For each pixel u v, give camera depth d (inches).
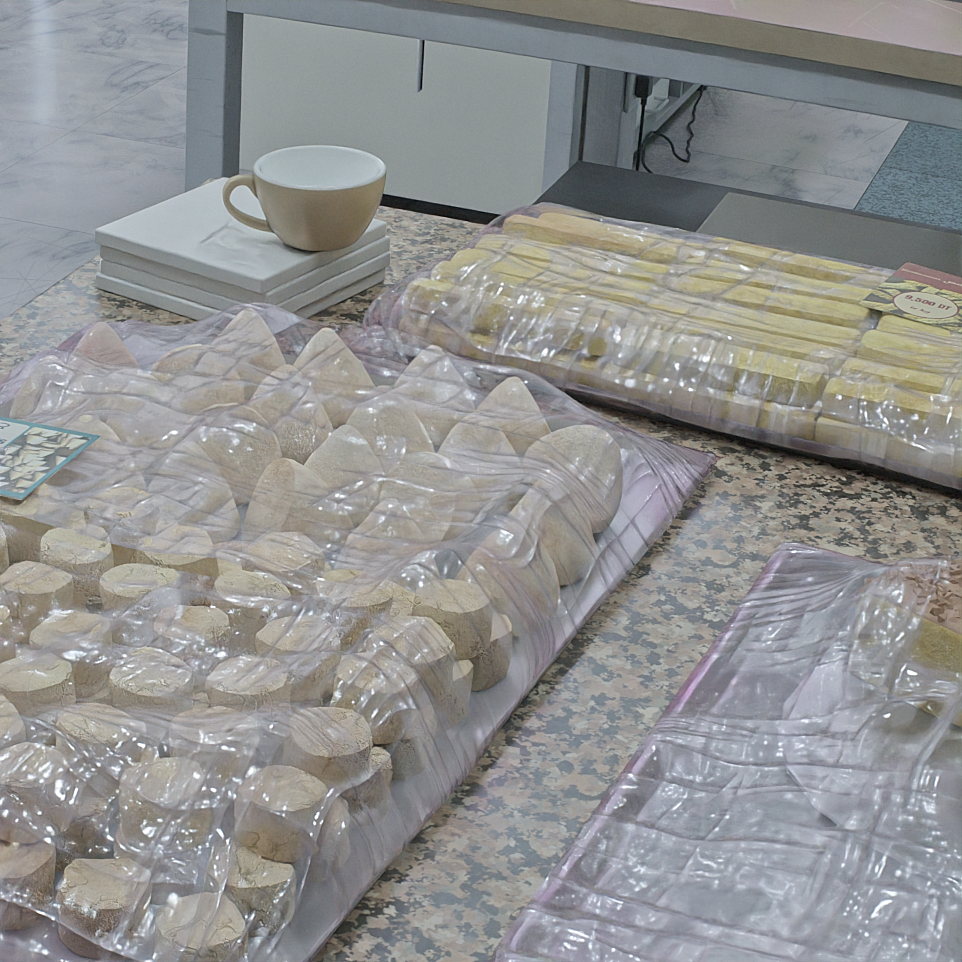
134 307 62.62
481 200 158.97
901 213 174.54
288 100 161.36
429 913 39.43
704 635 48.30
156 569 44.93
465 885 40.19
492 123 156.39
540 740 44.45
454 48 155.22
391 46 156.86
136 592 44.01
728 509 53.51
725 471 55.29
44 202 167.64
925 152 188.51
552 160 151.25
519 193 157.71
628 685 46.39
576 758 43.94
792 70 88.29
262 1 95.48
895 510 53.85
